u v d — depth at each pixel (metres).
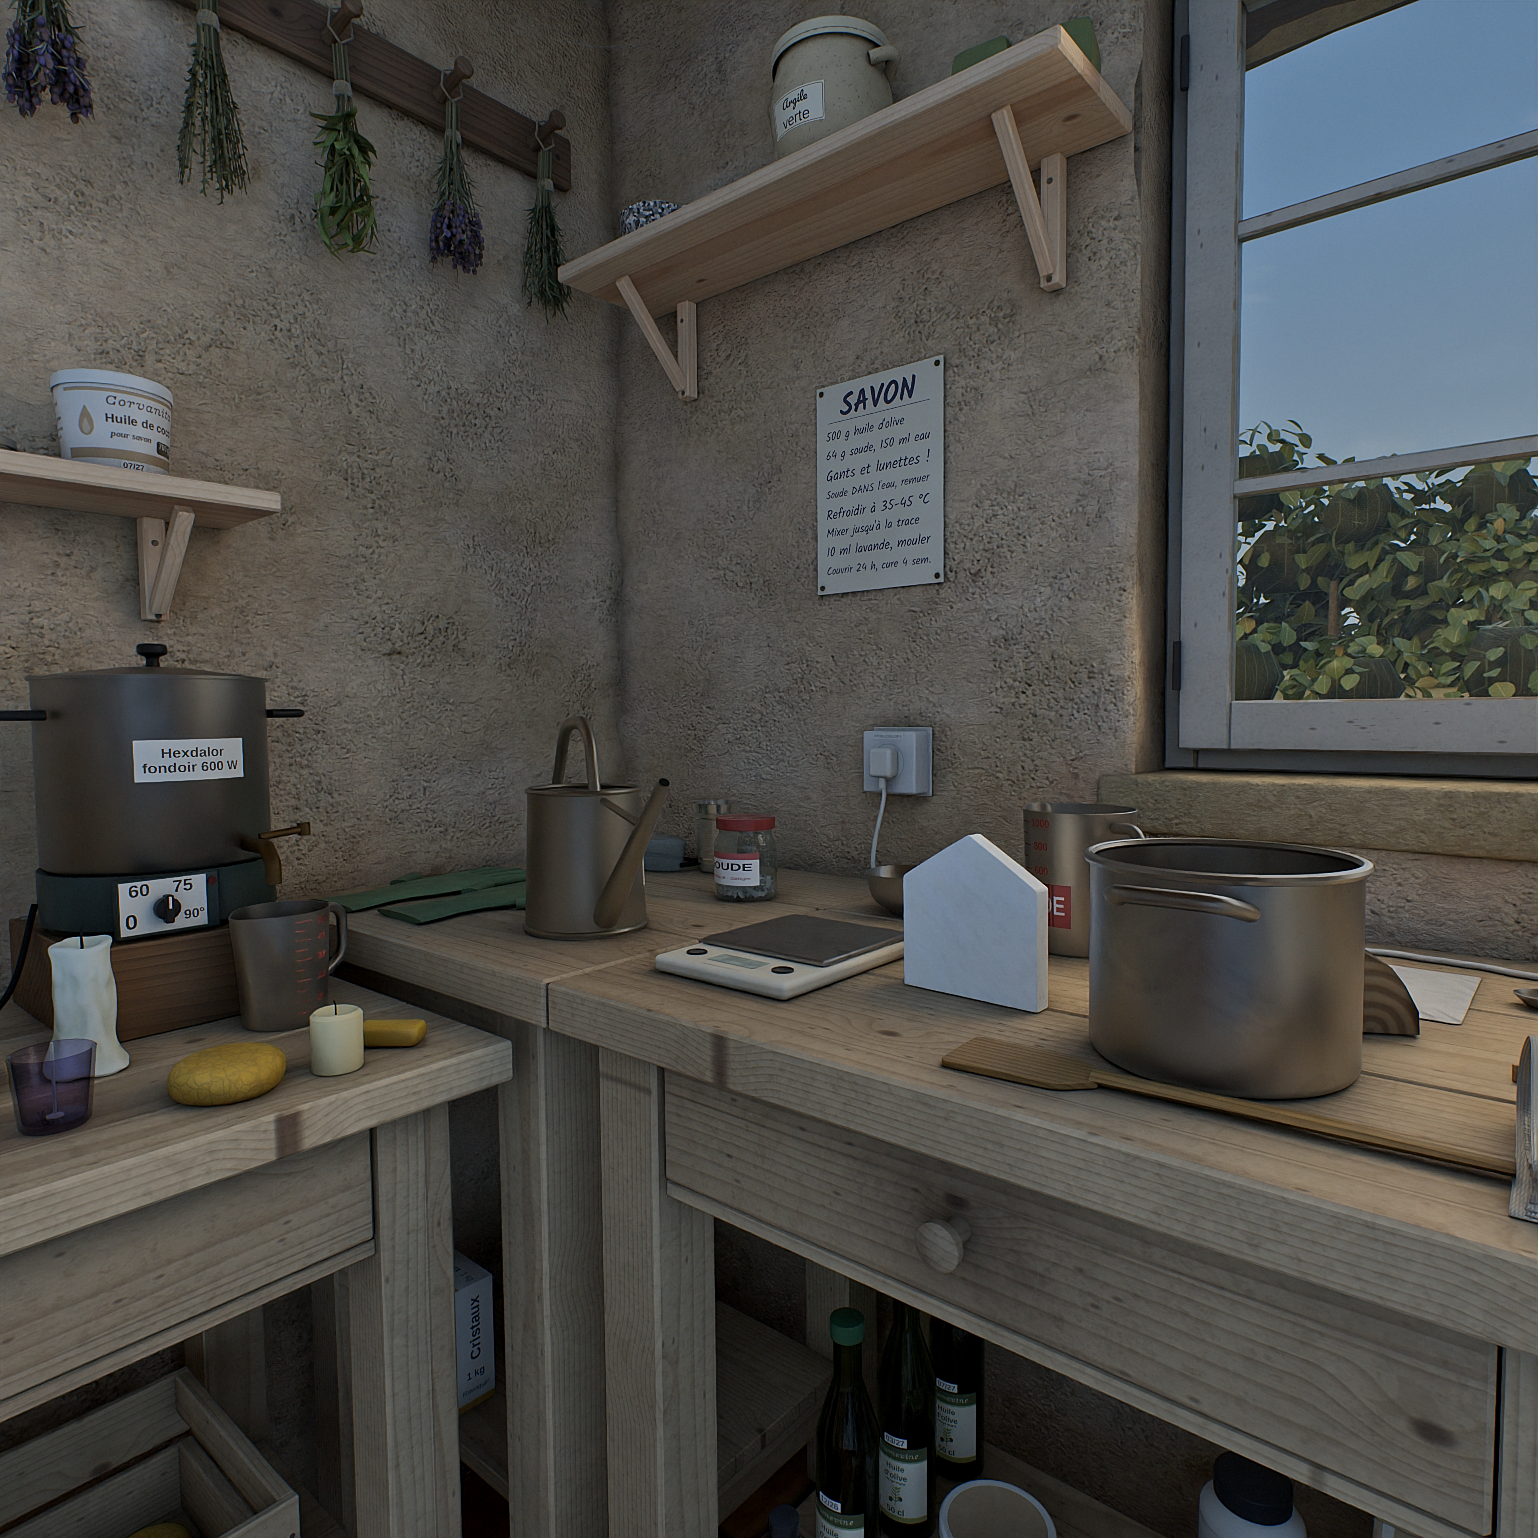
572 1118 0.962
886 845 1.395
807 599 1.460
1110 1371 0.584
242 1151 0.723
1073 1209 0.594
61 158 1.106
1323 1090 0.596
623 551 1.737
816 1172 0.725
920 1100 0.625
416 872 1.453
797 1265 1.547
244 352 1.252
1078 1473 1.264
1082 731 1.203
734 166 1.521
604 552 1.720
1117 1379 0.586
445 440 1.480
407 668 1.448
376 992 1.064
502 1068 0.895
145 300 1.173
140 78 1.159
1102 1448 1.240
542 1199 0.941
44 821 0.946
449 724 1.494
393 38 1.385
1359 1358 0.497
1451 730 1.031
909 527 1.331
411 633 1.443
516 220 1.554
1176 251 1.214
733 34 1.508
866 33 1.205
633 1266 0.856
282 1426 1.335
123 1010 0.907
